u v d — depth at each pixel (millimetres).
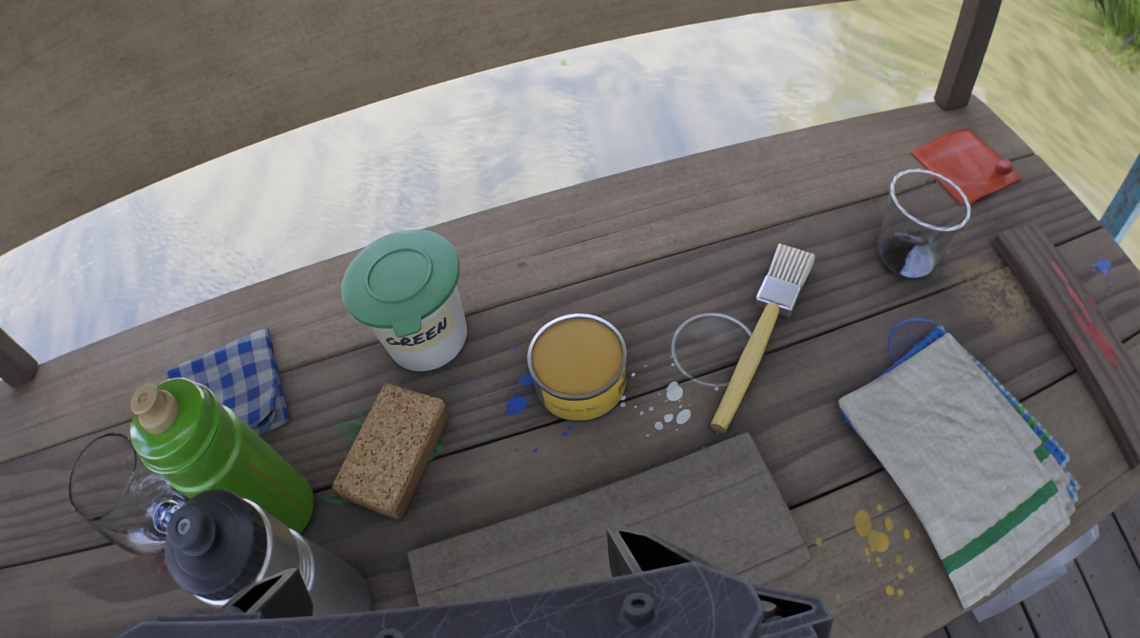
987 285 578
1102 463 446
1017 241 582
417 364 584
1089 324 509
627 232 675
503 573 459
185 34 419
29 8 344
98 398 630
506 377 586
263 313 671
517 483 523
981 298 570
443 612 92
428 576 464
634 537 155
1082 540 812
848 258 621
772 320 568
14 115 402
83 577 500
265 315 669
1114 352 486
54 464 582
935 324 560
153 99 450
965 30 652
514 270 661
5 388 660
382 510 497
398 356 577
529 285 647
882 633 410
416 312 515
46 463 584
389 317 515
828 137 735
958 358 519
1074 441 465
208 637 87
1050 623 1040
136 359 657
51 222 496
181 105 465
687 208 686
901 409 501
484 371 593
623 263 650
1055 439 471
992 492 444
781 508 462
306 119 518
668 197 699
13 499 559
